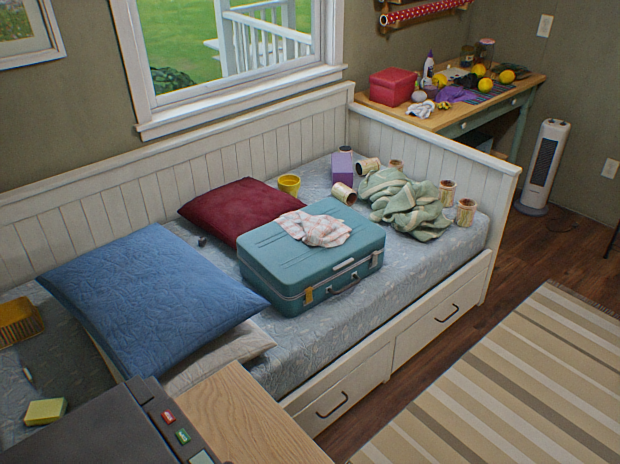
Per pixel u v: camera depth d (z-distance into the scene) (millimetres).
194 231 2038
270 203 2011
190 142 2020
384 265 1857
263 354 1519
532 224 2976
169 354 1260
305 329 1600
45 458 858
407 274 1830
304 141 2470
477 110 2503
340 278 1700
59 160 1780
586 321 2328
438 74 2686
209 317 1345
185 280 1423
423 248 1940
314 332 1592
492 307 2414
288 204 2023
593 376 2076
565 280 2570
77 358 1509
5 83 1561
